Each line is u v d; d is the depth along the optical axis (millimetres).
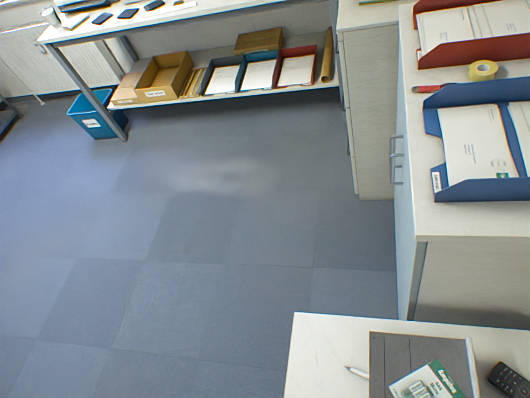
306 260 1899
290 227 2043
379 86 1407
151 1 2119
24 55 3099
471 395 706
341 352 867
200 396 1637
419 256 719
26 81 3342
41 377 1887
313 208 2080
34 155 3122
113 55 3123
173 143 2743
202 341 1784
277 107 2686
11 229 2630
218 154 2546
